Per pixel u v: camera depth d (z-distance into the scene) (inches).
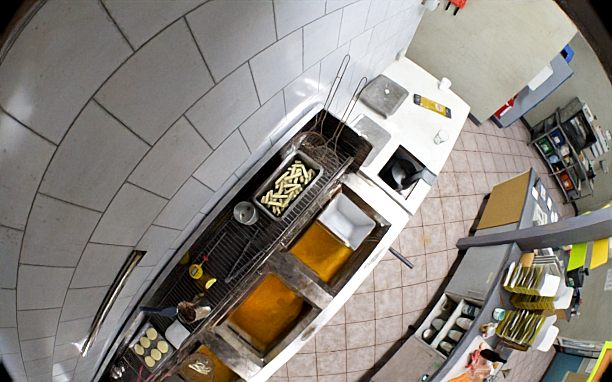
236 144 27.13
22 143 3.97
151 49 9.38
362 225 47.50
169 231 26.43
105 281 18.21
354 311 74.42
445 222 82.56
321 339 71.68
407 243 80.58
